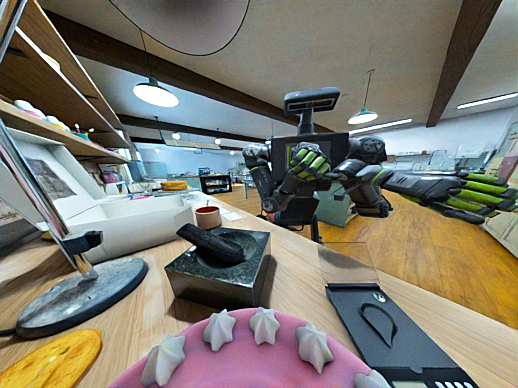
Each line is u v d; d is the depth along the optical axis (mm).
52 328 147
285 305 172
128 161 1137
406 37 1321
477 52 1524
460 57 1386
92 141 1274
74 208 301
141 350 133
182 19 138
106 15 1065
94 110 651
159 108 2634
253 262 175
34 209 205
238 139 4796
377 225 1827
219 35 140
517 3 1065
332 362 61
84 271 188
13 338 146
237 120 3387
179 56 1462
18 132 233
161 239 328
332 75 1834
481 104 2874
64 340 138
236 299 151
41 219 211
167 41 135
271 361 62
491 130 3257
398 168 4651
